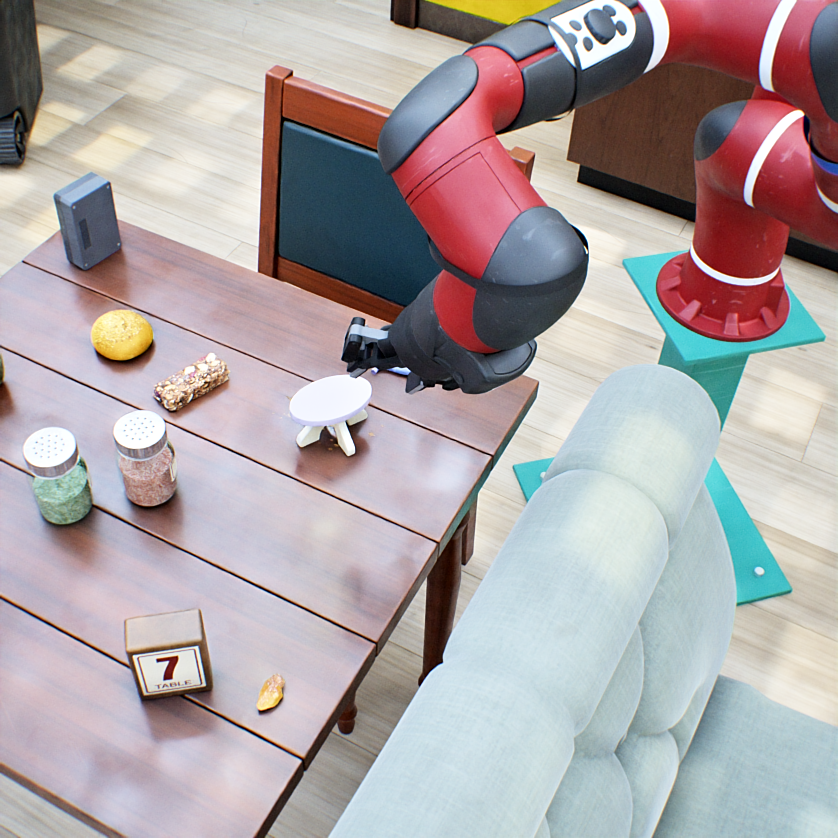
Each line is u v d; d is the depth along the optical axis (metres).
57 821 1.679
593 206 2.867
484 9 3.332
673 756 1.201
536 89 0.866
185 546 1.149
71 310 1.391
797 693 1.902
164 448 1.138
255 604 1.104
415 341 0.940
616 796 1.053
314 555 1.150
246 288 1.436
